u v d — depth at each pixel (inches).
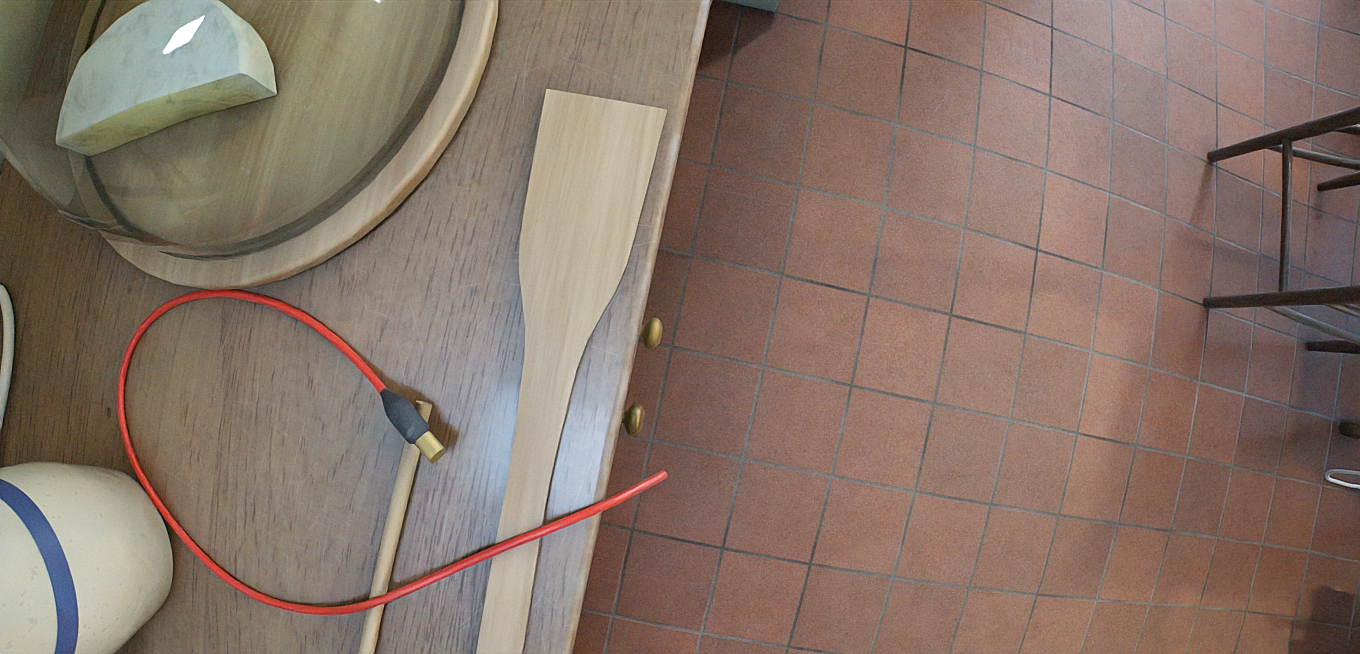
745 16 45.90
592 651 44.48
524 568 10.94
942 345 45.05
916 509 44.68
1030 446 44.76
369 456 11.27
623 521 44.78
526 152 11.43
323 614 10.91
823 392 44.99
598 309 11.10
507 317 11.34
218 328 11.36
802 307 45.19
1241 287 45.04
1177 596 44.21
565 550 11.20
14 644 7.06
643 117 11.27
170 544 11.14
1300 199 45.27
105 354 11.36
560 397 11.03
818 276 45.25
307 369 11.33
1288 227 36.98
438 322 11.34
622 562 44.68
